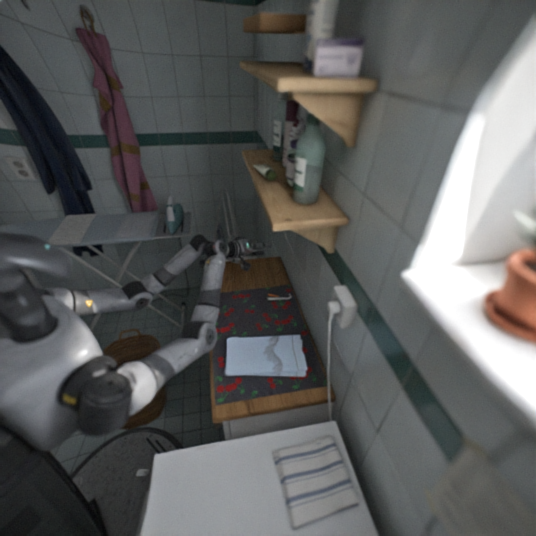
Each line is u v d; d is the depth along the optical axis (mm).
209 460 819
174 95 1778
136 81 1704
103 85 1569
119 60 1643
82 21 1564
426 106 466
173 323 2322
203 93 1800
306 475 791
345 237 795
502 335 421
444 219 486
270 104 1520
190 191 2143
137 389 665
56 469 882
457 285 505
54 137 1679
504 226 520
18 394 593
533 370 381
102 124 1734
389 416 663
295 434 878
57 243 1603
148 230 1729
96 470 1319
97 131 1814
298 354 1075
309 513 733
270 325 1211
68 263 621
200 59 1699
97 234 1690
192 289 2640
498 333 424
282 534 712
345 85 569
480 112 394
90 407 598
